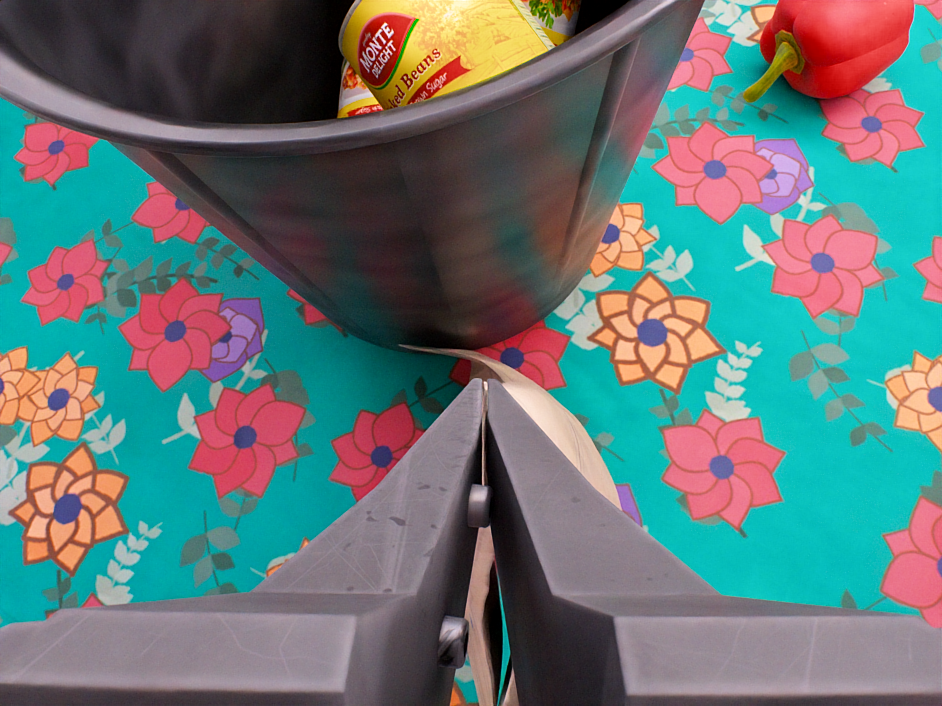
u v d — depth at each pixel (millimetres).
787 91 489
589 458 260
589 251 398
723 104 491
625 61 212
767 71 463
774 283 439
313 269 308
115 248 497
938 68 485
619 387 424
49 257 500
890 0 425
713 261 448
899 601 367
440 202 244
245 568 407
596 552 78
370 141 181
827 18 420
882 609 366
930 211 446
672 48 247
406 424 429
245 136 185
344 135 180
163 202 507
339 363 448
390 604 61
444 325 382
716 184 468
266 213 250
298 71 464
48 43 272
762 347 424
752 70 499
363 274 303
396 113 184
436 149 211
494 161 229
